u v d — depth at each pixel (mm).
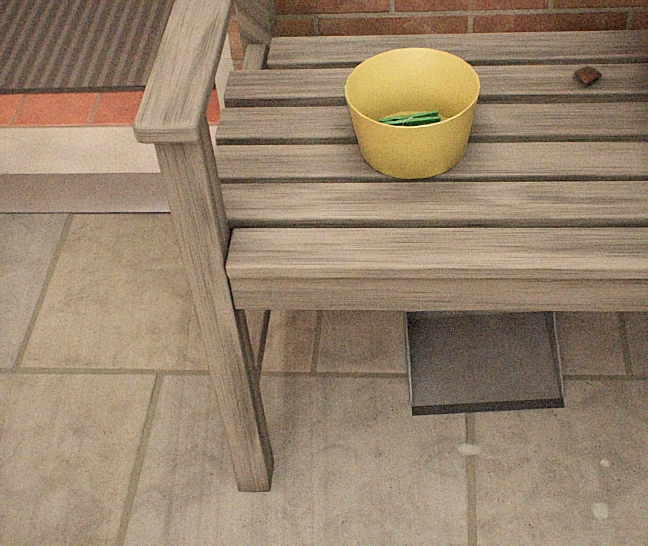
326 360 1564
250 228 1136
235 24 1546
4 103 2084
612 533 1334
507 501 1378
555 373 1515
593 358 1533
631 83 1270
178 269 1723
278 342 1596
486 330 1580
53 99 2082
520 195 1143
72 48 2196
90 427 1508
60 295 1701
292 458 1447
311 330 1609
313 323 1618
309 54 1361
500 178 1178
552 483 1392
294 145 1237
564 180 1174
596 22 1502
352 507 1386
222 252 1100
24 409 1539
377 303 1139
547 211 1122
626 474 1393
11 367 1600
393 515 1374
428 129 1115
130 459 1464
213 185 1056
